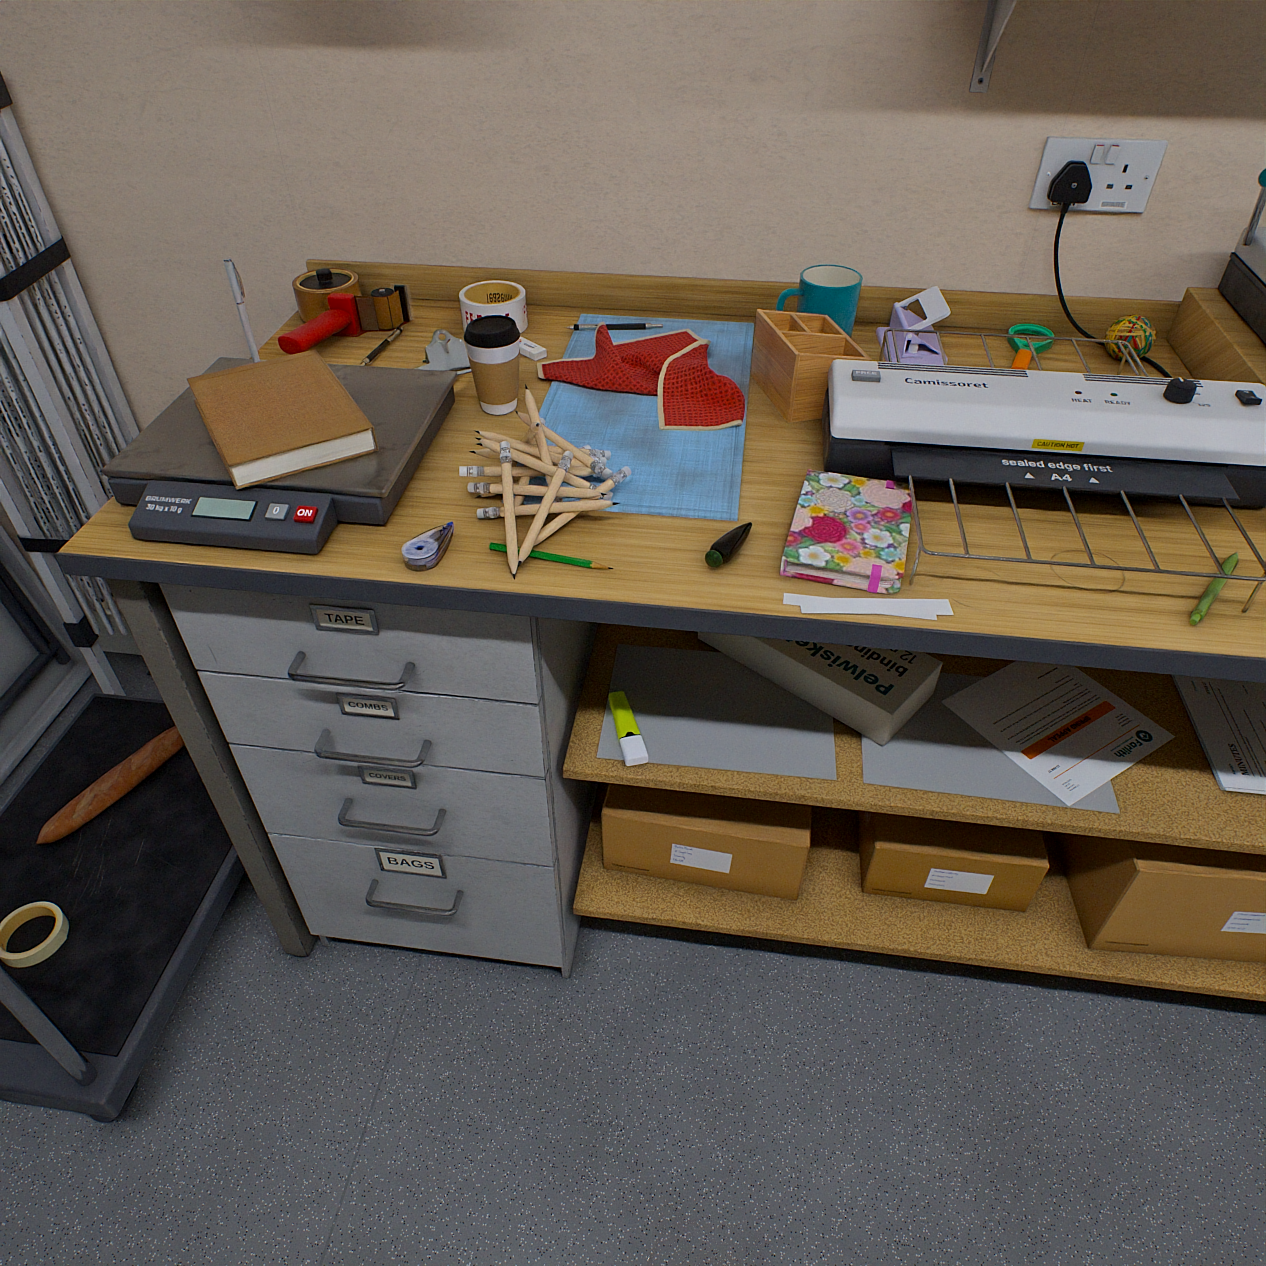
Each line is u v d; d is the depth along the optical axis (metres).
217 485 0.953
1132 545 0.933
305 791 1.225
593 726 1.225
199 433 1.022
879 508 0.946
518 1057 1.407
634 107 1.223
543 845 1.229
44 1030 1.121
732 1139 1.319
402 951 1.539
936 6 1.105
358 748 1.148
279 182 1.355
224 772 1.205
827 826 1.494
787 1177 1.282
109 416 1.580
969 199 1.239
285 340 1.220
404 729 1.110
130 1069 1.252
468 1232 1.235
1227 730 1.205
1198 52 1.098
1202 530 0.951
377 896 1.379
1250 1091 1.364
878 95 1.174
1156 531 0.950
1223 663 0.816
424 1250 1.220
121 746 1.654
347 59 1.234
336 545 0.941
